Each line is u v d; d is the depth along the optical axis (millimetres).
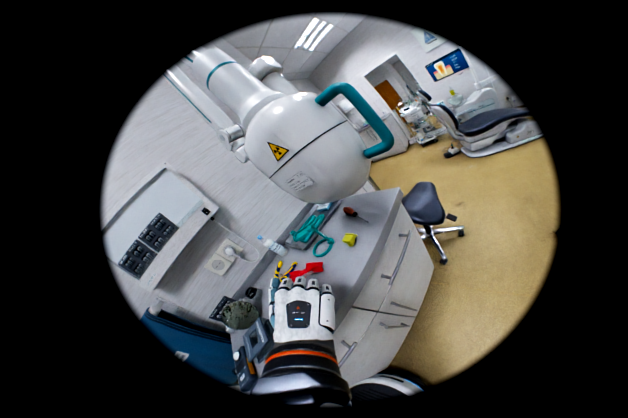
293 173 178
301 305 136
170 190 321
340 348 242
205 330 299
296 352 65
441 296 643
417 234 538
